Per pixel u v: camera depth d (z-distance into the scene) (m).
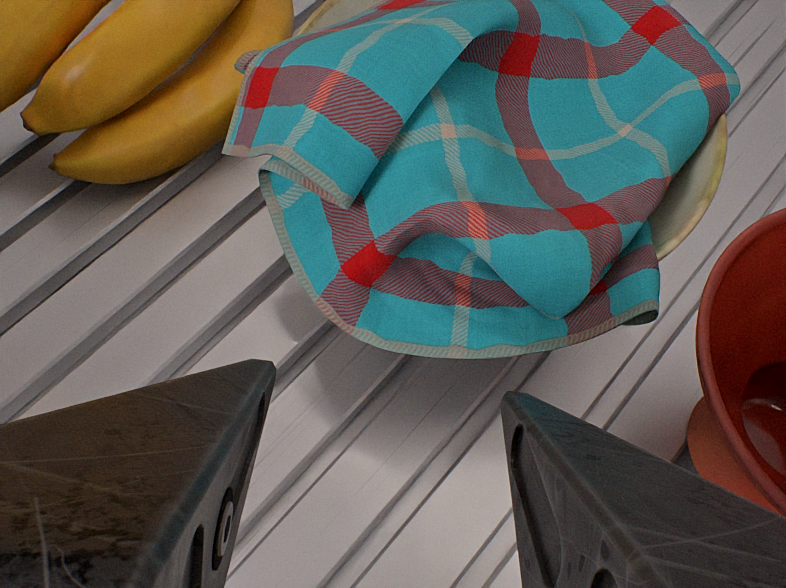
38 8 0.267
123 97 0.284
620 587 0.053
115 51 0.275
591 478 0.068
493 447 0.262
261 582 0.240
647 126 0.233
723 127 0.245
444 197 0.196
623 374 0.288
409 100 0.202
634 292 0.200
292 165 0.199
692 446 0.257
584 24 0.272
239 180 0.321
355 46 0.208
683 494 0.067
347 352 0.280
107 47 0.274
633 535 0.055
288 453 0.261
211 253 0.303
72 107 0.281
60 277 0.304
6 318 0.294
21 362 0.279
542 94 0.247
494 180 0.212
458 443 0.275
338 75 0.203
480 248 0.192
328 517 0.250
